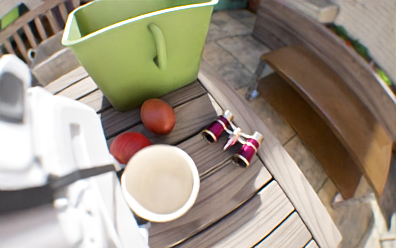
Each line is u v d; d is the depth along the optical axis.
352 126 0.675
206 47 1.660
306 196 0.240
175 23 0.208
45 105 0.085
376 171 0.522
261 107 1.262
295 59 0.941
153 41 0.216
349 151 0.619
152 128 0.258
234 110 0.333
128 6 0.290
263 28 1.665
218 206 0.237
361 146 0.607
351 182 0.764
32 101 0.079
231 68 1.490
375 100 0.817
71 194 0.075
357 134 0.648
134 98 0.299
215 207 0.236
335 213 0.800
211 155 0.281
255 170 0.269
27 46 1.483
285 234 0.208
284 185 0.253
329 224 0.206
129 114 0.320
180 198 0.234
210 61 1.529
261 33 1.729
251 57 1.615
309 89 0.793
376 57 0.974
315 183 0.936
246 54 1.637
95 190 0.101
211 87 0.363
